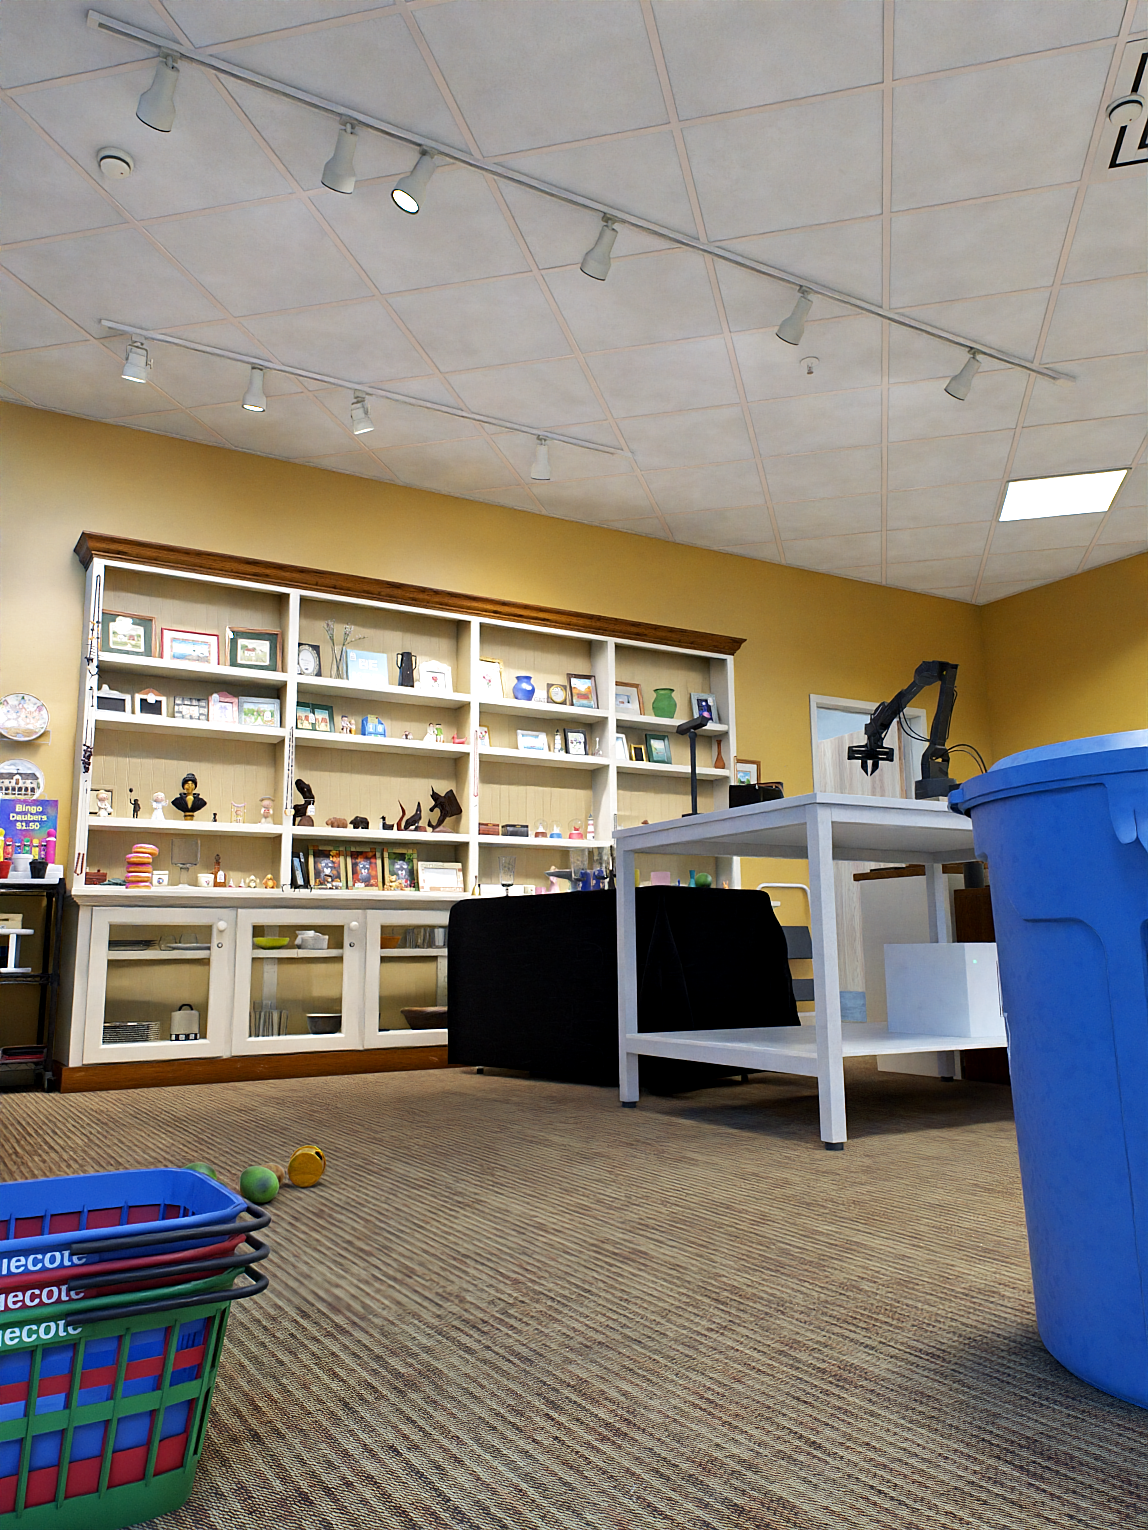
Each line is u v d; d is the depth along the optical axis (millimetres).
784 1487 1096
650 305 4433
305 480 5807
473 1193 2455
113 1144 3180
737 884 6531
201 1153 3009
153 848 4822
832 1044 2989
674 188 3764
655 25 3110
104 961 4575
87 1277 1014
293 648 5417
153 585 5335
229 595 5509
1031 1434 1213
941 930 4597
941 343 4735
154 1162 2886
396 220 3912
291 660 5403
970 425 5471
